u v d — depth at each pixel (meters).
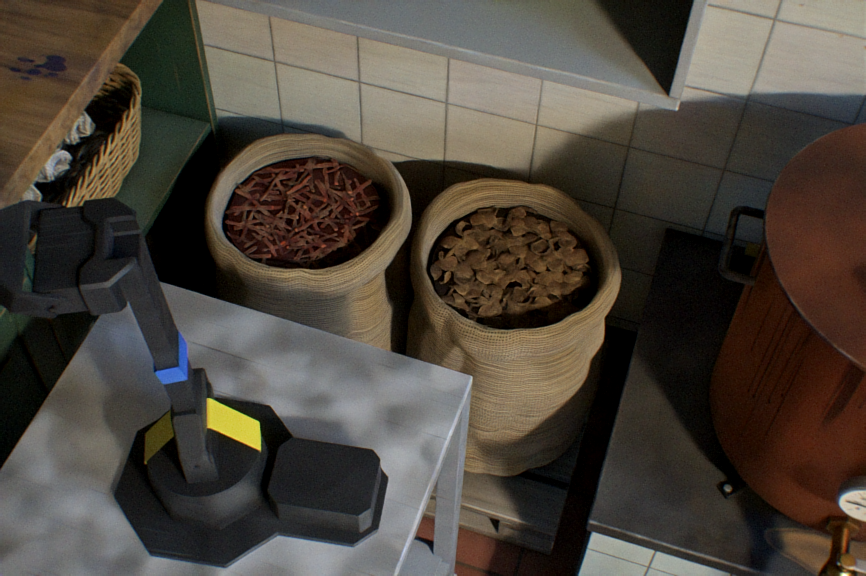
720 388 1.559
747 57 1.593
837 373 1.272
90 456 1.326
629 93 1.312
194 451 1.152
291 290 1.724
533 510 1.967
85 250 0.947
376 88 1.878
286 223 1.818
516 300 1.722
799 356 1.314
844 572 1.401
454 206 1.805
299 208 1.828
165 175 1.925
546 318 1.701
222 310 1.452
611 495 1.613
